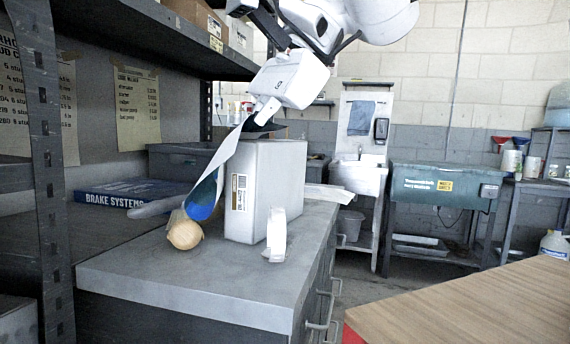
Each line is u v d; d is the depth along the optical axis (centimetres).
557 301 40.5
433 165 230.1
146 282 40.2
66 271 41.9
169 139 111.1
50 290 40.0
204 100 131.2
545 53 251.1
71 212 66.2
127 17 62.8
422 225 294.5
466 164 258.3
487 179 220.2
